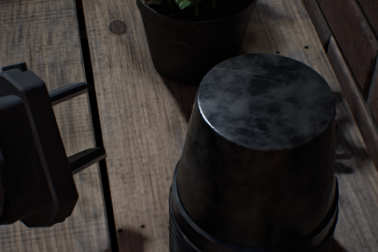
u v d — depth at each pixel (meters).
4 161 0.546
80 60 0.827
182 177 0.586
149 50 0.838
